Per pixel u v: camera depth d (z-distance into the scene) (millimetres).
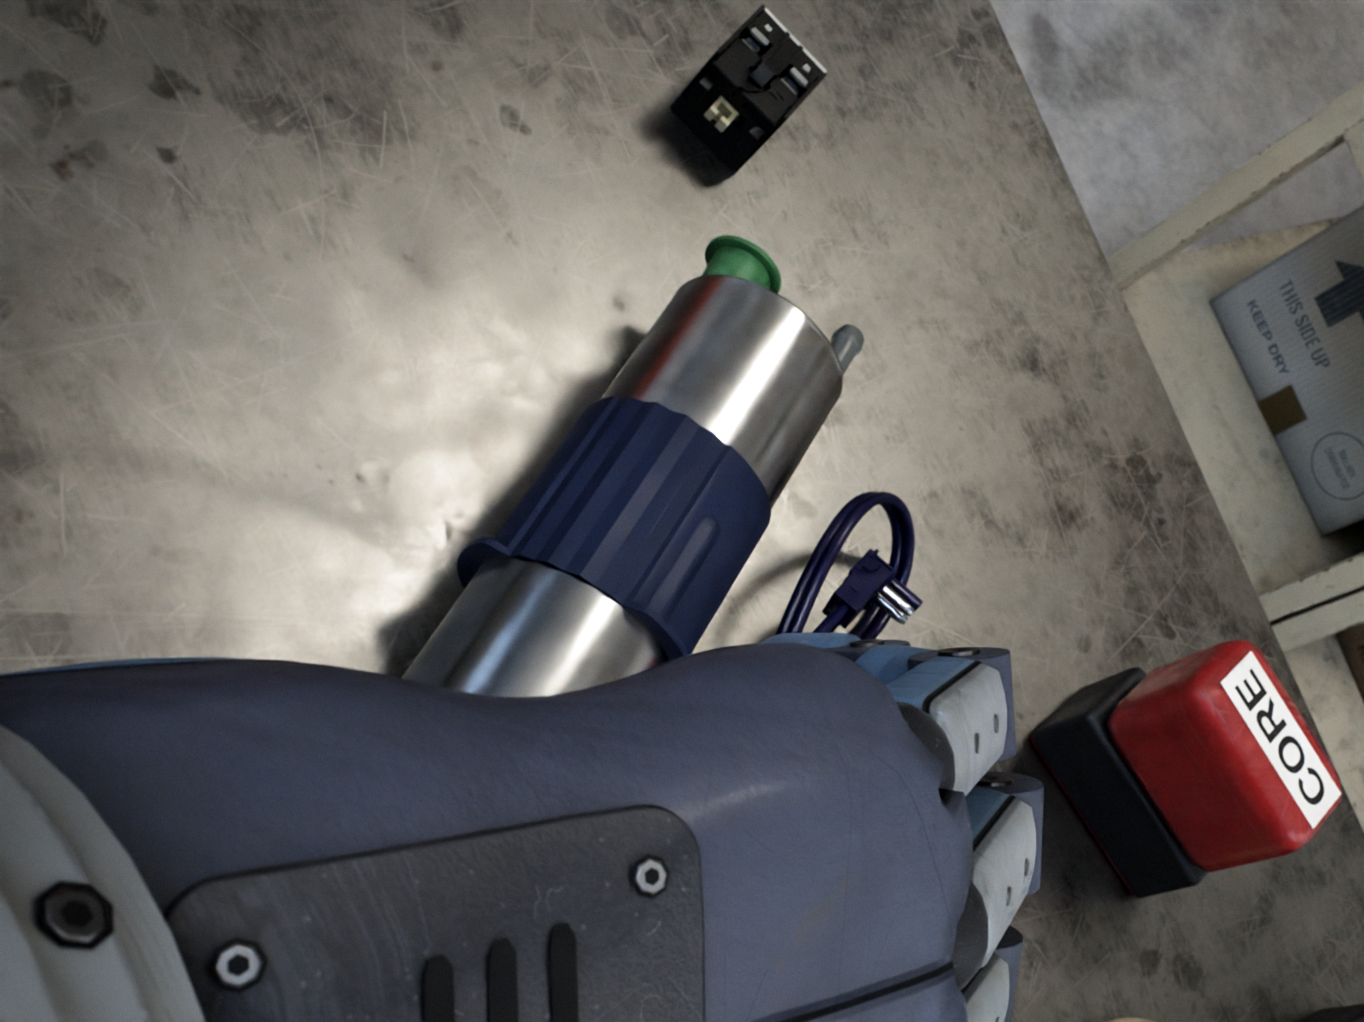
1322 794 437
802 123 489
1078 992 460
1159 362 1884
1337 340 1872
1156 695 436
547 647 328
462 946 107
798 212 477
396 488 373
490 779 115
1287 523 1953
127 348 344
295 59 388
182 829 99
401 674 361
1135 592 523
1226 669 429
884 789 137
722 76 440
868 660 199
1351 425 1899
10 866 81
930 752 145
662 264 440
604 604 337
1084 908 470
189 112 367
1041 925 458
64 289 339
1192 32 2343
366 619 360
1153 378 561
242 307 362
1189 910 497
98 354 339
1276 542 1928
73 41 355
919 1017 144
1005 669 185
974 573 481
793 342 383
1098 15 2207
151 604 332
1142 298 1899
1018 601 489
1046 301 536
